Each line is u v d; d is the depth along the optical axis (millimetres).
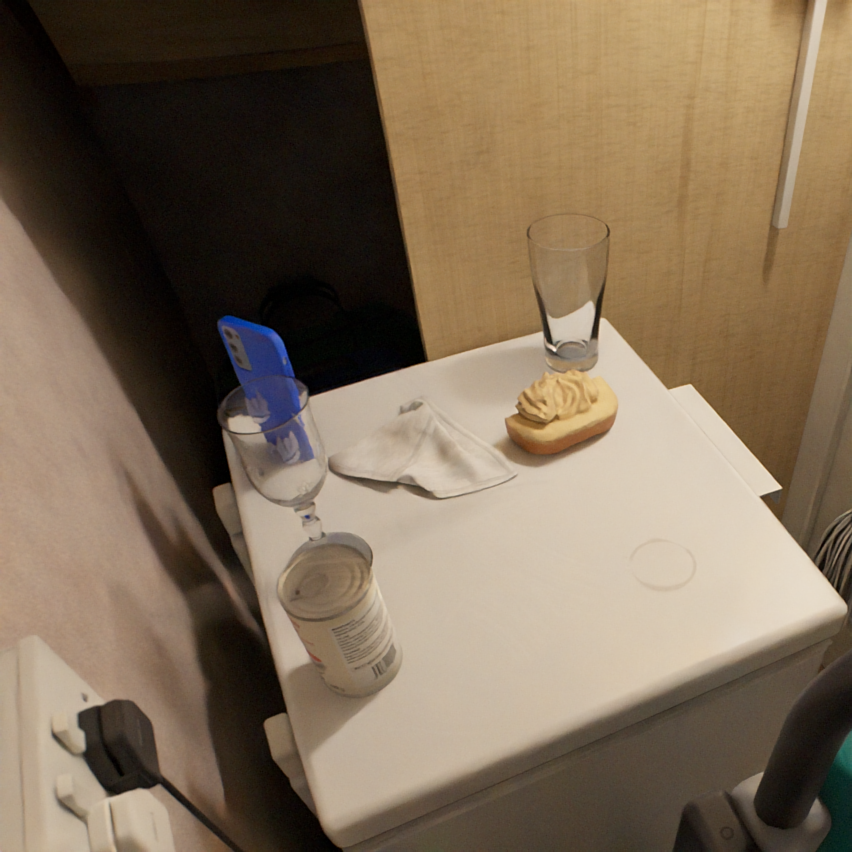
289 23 1109
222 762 702
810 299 1125
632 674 645
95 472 614
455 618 664
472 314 874
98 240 928
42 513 474
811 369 1252
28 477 470
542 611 675
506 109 704
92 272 837
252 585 1278
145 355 987
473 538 718
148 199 1328
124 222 1163
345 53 1176
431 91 657
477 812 640
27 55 958
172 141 1280
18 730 312
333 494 740
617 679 641
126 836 322
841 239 1057
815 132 893
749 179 907
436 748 592
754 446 1339
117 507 646
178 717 619
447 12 612
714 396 1192
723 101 806
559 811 724
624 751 692
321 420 805
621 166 815
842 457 1340
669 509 758
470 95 677
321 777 569
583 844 825
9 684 325
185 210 1375
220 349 1629
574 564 709
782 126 866
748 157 881
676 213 899
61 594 462
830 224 1026
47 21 990
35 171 758
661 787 808
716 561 723
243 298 1570
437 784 579
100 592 534
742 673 690
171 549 796
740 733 802
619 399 853
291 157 1403
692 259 967
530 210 805
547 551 715
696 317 1049
